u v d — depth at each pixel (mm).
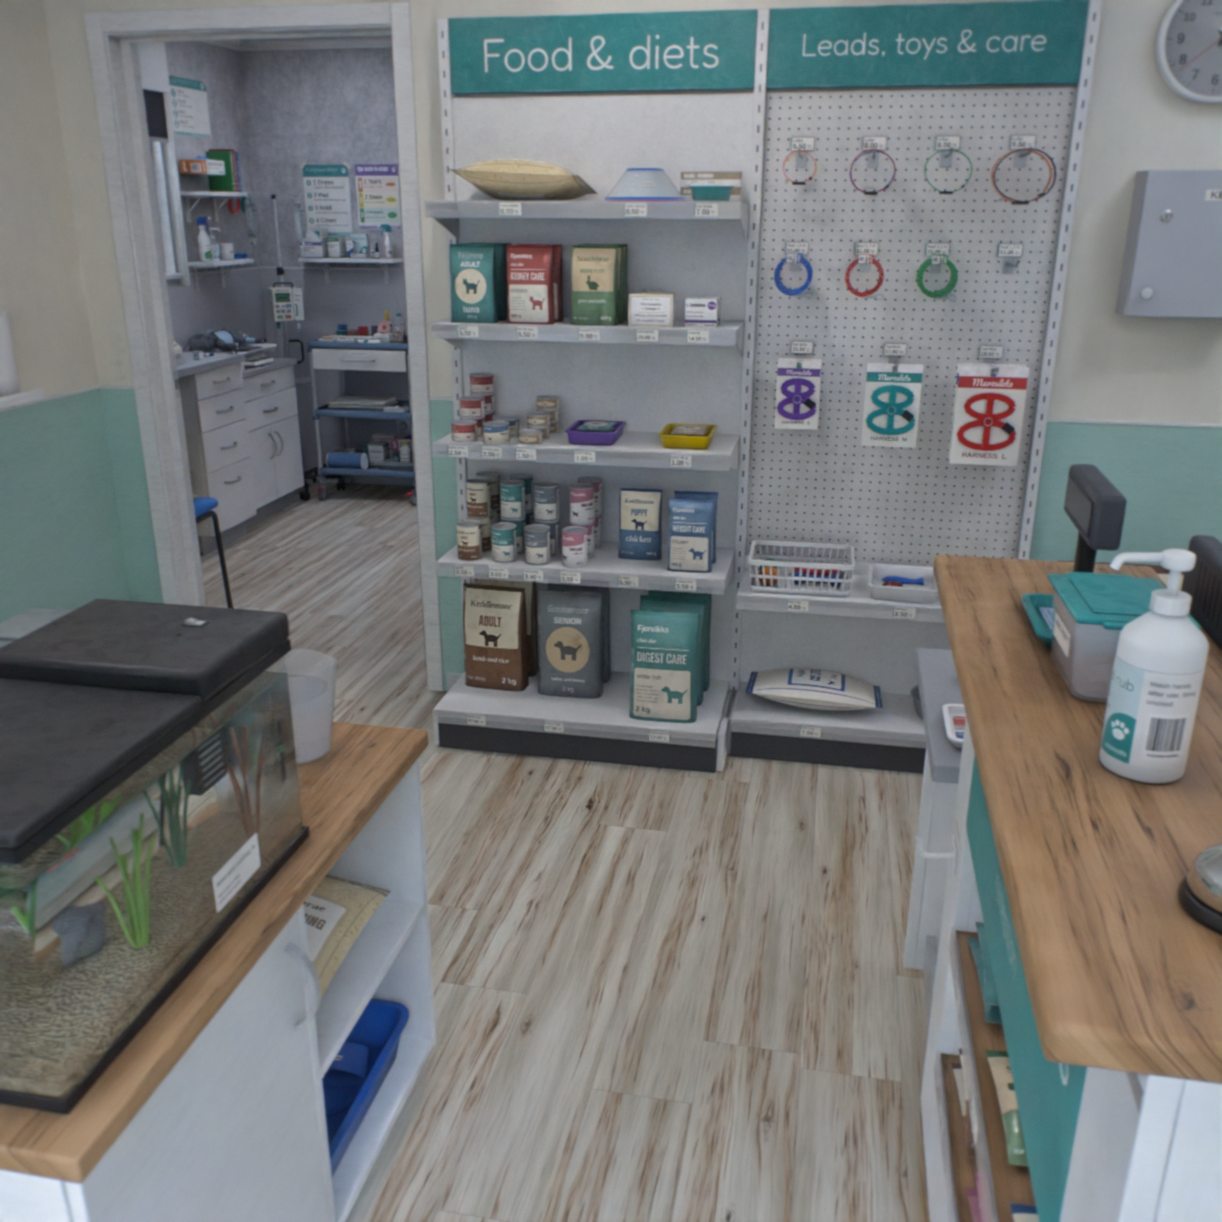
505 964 2504
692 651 3275
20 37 3340
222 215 6144
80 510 3748
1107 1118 825
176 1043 1228
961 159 3034
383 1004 2107
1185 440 3189
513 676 3549
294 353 6695
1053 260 3070
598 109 3172
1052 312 3095
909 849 2959
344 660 4185
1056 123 2962
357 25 3266
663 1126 2063
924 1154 2004
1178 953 788
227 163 5922
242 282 6387
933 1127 1800
